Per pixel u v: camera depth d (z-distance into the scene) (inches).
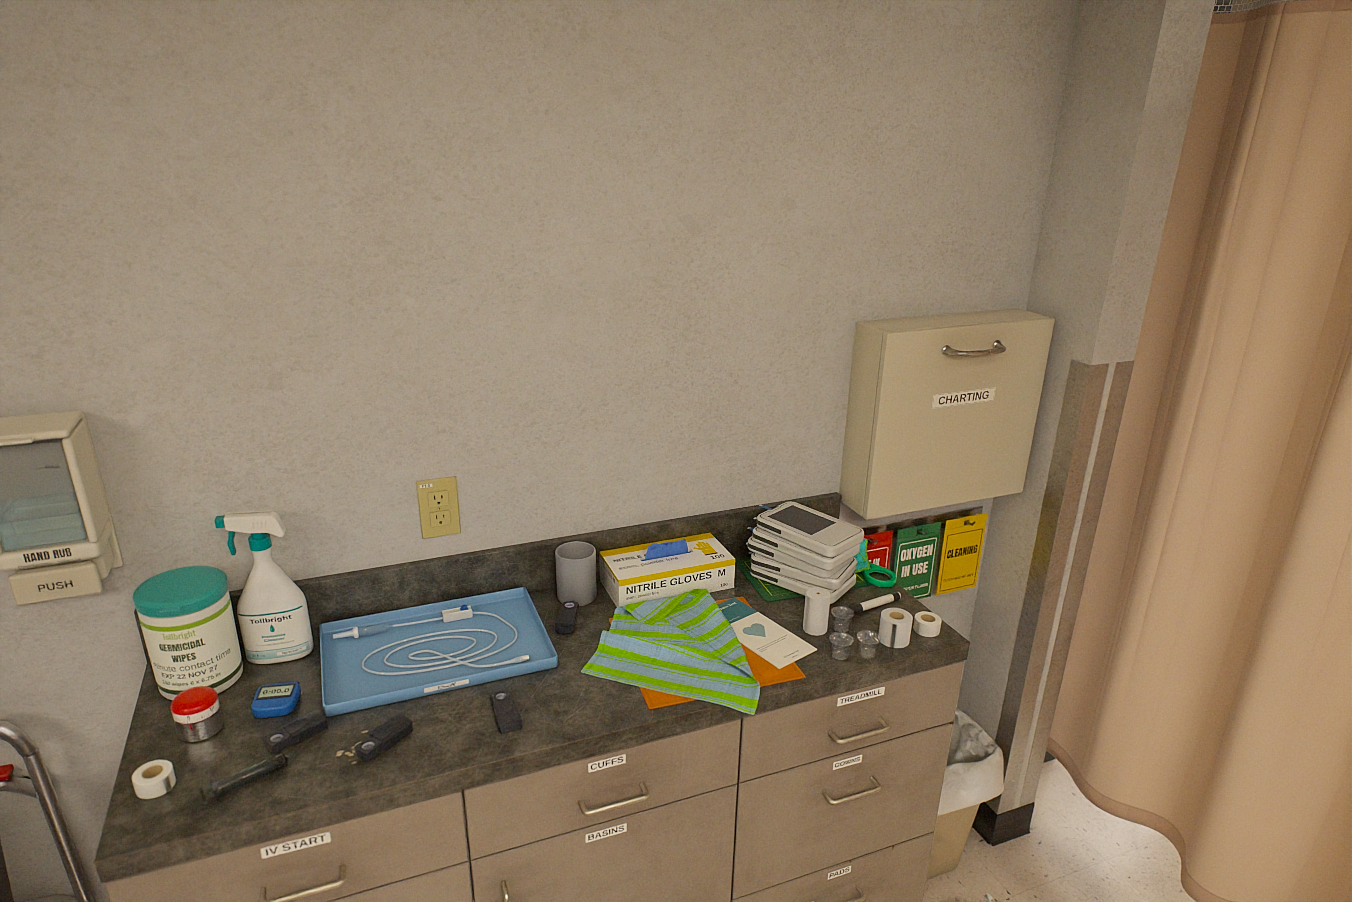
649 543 68.02
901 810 64.71
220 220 49.88
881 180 65.13
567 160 55.97
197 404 52.96
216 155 48.66
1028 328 70.21
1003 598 82.43
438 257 55.14
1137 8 61.57
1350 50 208.02
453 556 62.74
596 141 56.22
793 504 68.87
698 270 62.19
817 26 58.98
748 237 62.72
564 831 52.84
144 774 46.27
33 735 56.45
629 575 63.30
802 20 58.44
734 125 59.31
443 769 48.07
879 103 62.78
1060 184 69.87
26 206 46.27
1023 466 75.75
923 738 62.61
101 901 62.51
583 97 54.93
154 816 44.60
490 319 57.83
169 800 45.64
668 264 61.16
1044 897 82.86
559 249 57.87
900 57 62.10
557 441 62.89
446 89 51.83
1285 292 206.05
